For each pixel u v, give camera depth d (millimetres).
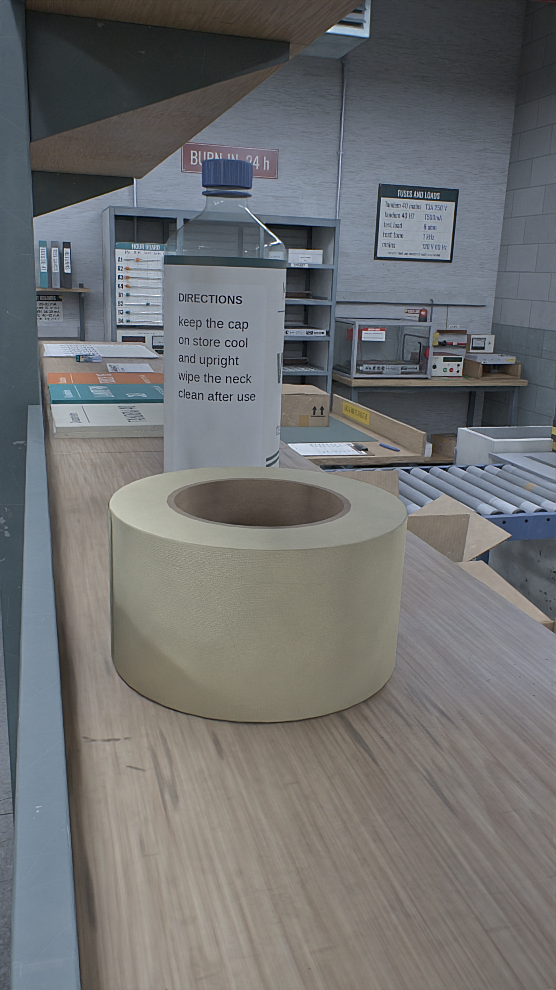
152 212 4989
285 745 300
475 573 1363
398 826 258
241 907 222
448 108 5961
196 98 956
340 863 240
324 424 3721
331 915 221
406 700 335
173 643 312
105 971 201
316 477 402
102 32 667
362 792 274
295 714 314
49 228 5417
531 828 259
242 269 514
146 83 687
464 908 225
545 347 5855
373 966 205
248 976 201
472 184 6170
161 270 5111
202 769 283
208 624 304
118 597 335
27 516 396
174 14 646
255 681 308
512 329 6251
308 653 309
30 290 687
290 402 3658
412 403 6523
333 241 5464
